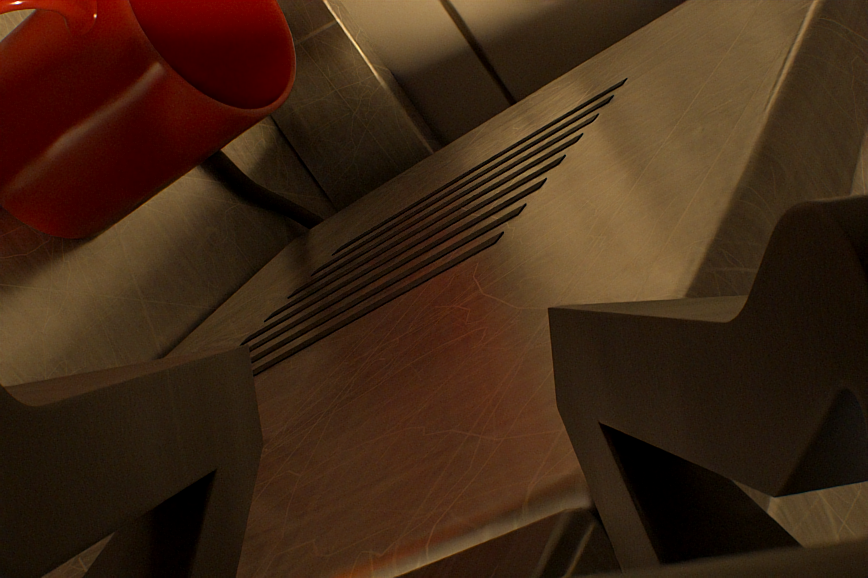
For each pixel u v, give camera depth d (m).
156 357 0.511
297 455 0.234
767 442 0.073
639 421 0.102
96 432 0.087
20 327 0.466
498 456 0.169
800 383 0.067
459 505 0.162
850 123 0.277
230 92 0.503
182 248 0.547
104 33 0.431
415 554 0.160
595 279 0.215
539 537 0.139
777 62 0.277
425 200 0.425
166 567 0.106
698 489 0.108
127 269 0.518
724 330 0.079
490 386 0.199
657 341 0.094
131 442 0.094
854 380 0.061
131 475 0.093
